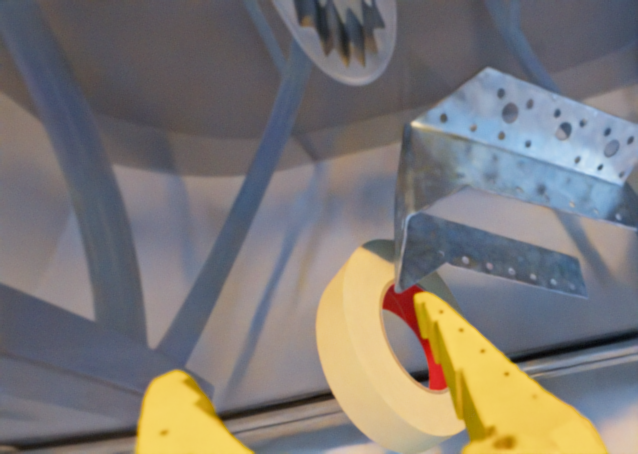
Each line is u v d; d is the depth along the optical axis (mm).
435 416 262
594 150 252
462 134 232
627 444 578
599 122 237
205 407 89
